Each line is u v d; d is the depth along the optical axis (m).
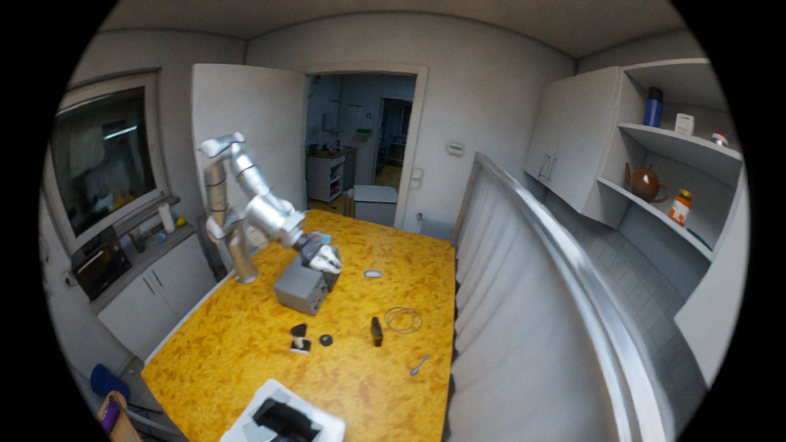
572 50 0.715
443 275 1.269
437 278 1.239
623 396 0.059
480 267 0.875
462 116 1.317
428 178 1.606
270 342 0.692
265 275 1.022
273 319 0.799
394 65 1.219
